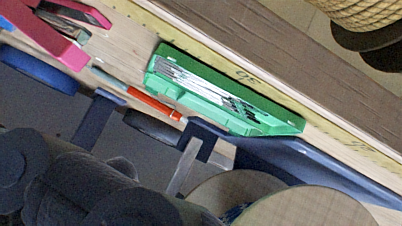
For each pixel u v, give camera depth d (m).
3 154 0.087
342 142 0.304
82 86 0.744
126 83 0.497
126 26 0.277
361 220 0.403
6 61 0.656
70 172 0.082
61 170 0.082
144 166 0.934
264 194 0.528
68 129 0.877
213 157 0.790
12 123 0.837
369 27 0.703
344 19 0.723
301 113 0.281
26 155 0.085
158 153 0.948
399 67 0.737
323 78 0.262
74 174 0.082
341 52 1.168
